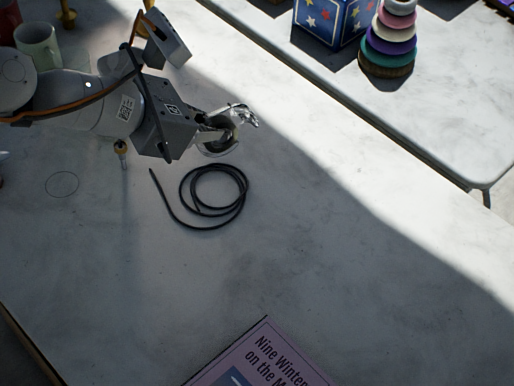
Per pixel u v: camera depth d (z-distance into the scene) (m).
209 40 1.478
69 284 1.096
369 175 1.252
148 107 0.834
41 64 1.352
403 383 1.006
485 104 1.375
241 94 1.376
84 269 1.114
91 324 1.053
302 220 1.185
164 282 1.102
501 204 2.147
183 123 0.842
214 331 1.051
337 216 1.192
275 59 1.444
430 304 1.089
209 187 1.226
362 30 1.482
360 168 1.262
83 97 0.773
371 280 1.114
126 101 0.809
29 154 1.264
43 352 1.027
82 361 1.015
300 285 1.105
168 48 0.770
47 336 1.039
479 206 1.213
